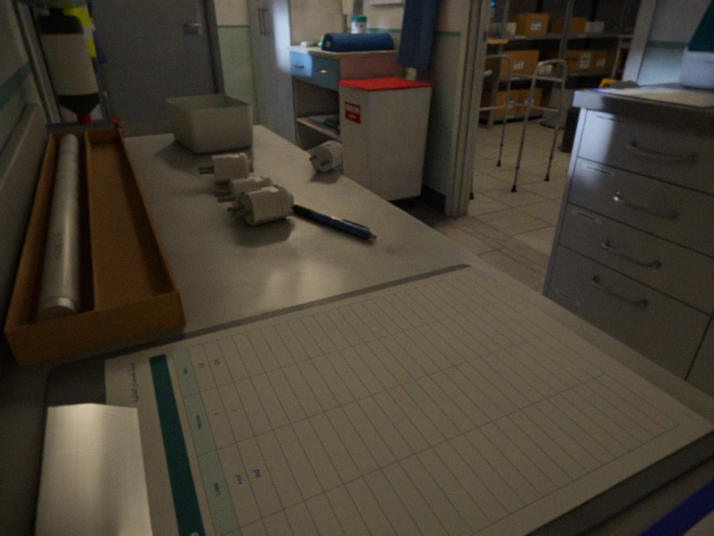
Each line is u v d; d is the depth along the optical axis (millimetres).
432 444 249
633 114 1217
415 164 2896
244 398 279
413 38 2713
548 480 230
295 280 410
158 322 340
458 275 410
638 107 1201
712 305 1184
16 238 422
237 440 252
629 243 1347
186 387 287
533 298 384
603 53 5715
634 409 271
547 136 4895
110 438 243
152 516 214
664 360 1329
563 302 1607
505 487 227
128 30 3885
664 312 1299
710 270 1171
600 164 1374
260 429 258
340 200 587
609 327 1466
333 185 638
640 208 1249
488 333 336
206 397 280
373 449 246
